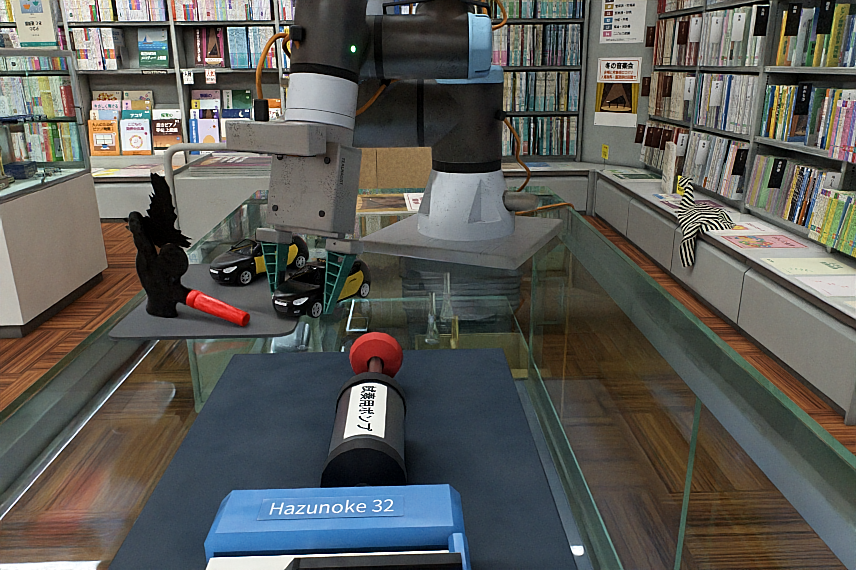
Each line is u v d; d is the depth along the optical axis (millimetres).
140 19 5114
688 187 3583
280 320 614
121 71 5249
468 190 822
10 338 3051
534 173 5244
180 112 5428
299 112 586
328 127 587
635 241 4362
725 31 3821
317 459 399
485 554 321
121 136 5403
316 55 579
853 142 2616
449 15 663
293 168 608
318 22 576
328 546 266
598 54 5277
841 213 2676
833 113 2938
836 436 2201
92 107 5438
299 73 585
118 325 606
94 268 3700
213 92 5489
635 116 5187
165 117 5431
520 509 353
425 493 291
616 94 5251
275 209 617
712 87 3857
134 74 5451
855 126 2602
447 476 382
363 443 325
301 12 583
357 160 610
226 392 481
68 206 3430
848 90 2697
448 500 287
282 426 436
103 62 5220
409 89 801
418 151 2885
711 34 3859
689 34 4288
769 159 3438
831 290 2439
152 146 5450
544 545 327
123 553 324
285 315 626
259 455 404
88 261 3632
